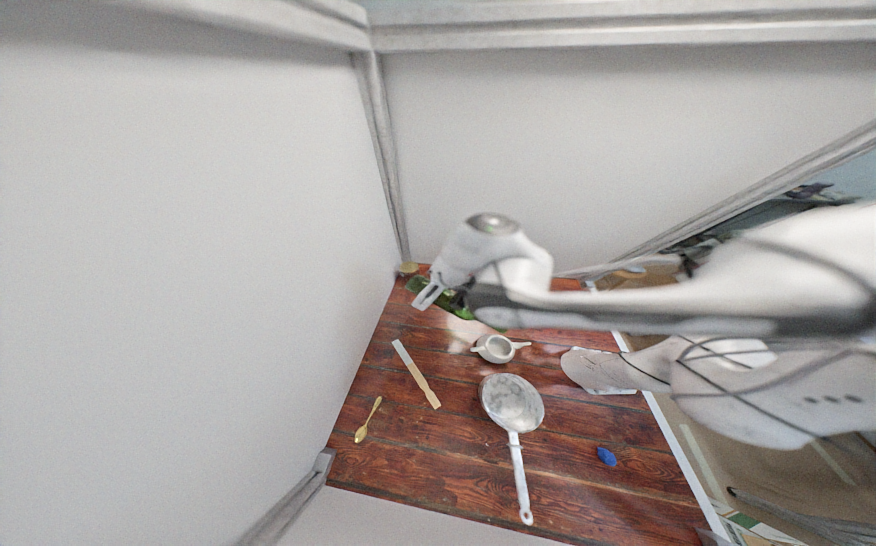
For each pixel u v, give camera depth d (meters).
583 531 0.387
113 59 0.106
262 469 0.281
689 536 0.382
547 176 0.452
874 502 0.864
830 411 0.213
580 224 0.572
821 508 0.854
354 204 0.388
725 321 0.124
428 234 0.725
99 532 0.136
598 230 0.584
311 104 0.240
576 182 0.455
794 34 0.223
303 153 0.242
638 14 0.226
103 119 0.107
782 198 1.444
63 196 0.100
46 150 0.094
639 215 0.514
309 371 0.349
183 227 0.147
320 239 0.307
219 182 0.164
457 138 0.404
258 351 0.235
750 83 0.280
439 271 0.318
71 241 0.105
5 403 0.096
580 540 0.379
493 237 0.206
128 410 0.138
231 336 0.199
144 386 0.144
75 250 0.106
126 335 0.130
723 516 0.738
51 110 0.093
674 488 0.427
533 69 0.298
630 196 0.468
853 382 0.199
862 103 0.282
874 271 0.099
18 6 0.083
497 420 0.467
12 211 0.089
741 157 0.363
